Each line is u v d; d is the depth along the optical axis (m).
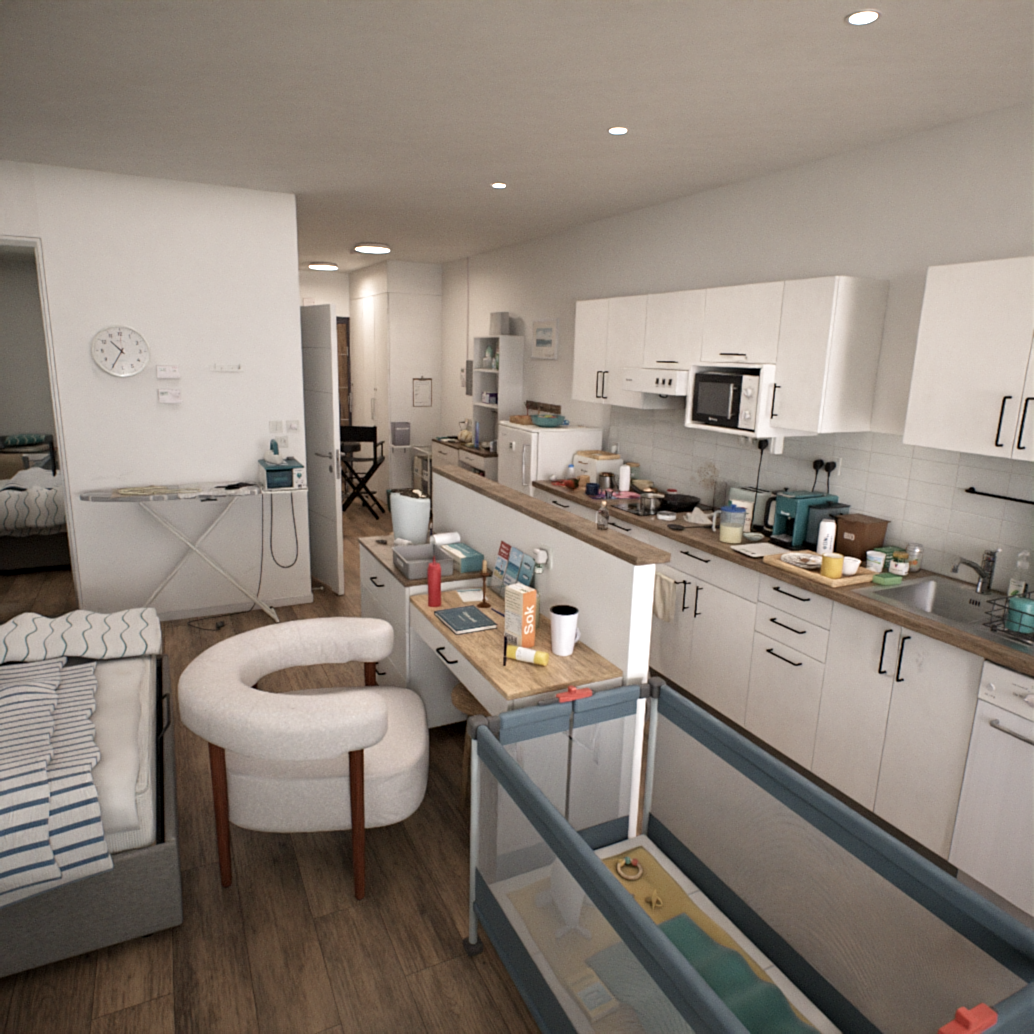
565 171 3.714
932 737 2.449
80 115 3.014
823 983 1.728
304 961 2.088
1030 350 2.316
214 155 3.591
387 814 2.330
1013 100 2.553
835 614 2.773
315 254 7.284
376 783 2.288
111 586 4.451
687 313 3.784
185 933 2.176
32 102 2.866
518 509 2.911
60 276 4.005
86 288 4.070
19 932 1.940
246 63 2.411
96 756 2.132
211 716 2.144
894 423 3.121
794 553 3.121
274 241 4.450
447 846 2.590
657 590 3.697
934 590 2.874
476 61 2.341
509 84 2.534
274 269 4.483
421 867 2.481
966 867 2.367
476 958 2.115
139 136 3.297
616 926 1.384
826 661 2.828
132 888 2.051
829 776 2.858
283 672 3.939
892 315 3.091
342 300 9.077
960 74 2.338
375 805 2.304
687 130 2.991
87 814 1.956
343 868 2.466
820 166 3.362
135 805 2.052
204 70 2.482
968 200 2.770
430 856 2.536
